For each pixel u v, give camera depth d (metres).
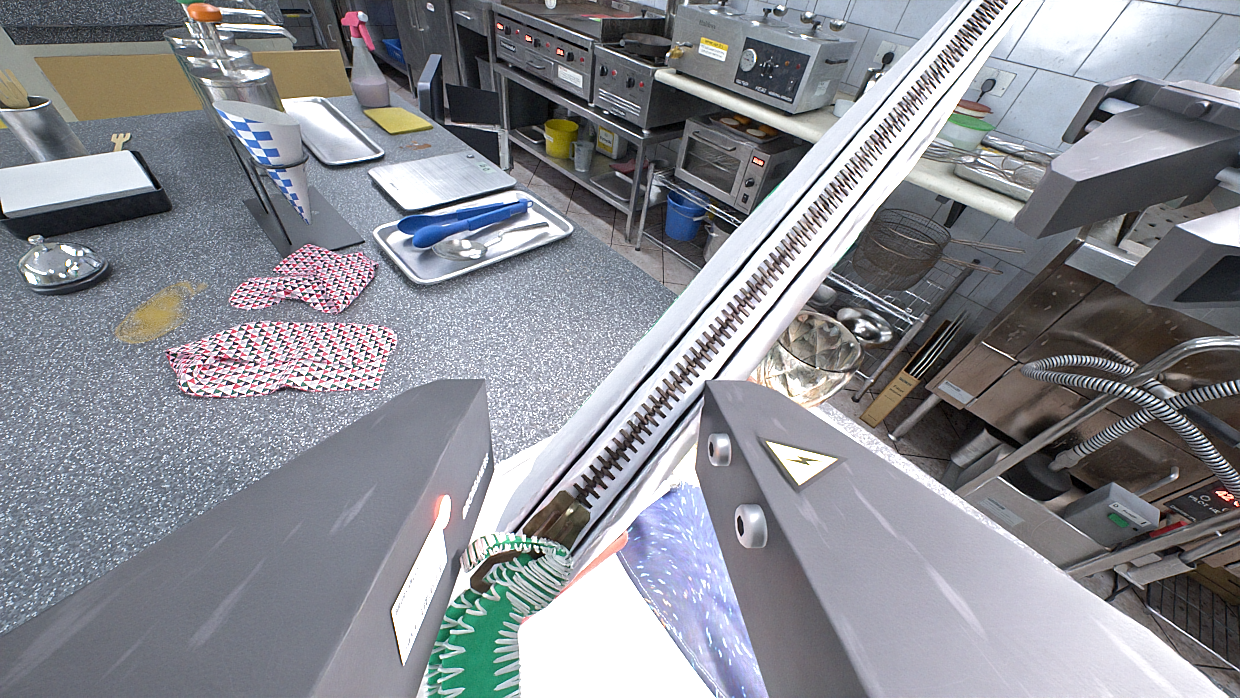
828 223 0.107
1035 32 1.432
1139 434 1.107
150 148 0.879
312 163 0.913
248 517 0.056
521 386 0.556
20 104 0.724
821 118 1.566
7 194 0.644
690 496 0.456
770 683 0.059
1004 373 1.267
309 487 0.061
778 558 0.057
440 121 2.164
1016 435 1.316
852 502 0.061
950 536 0.056
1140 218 1.047
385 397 0.520
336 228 0.747
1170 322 0.988
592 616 0.368
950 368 1.376
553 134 2.625
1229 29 1.177
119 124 0.937
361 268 0.666
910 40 1.672
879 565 0.051
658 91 1.937
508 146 2.268
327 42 3.874
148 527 0.392
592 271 0.753
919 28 1.639
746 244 0.115
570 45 2.147
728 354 0.098
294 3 3.715
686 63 1.713
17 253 0.621
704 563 0.409
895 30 1.694
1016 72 1.501
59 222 0.649
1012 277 1.743
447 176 0.903
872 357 2.017
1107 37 1.330
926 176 1.274
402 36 3.343
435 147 1.040
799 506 0.060
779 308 0.103
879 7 1.699
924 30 1.631
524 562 0.077
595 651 0.351
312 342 0.556
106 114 1.501
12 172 0.685
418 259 0.717
